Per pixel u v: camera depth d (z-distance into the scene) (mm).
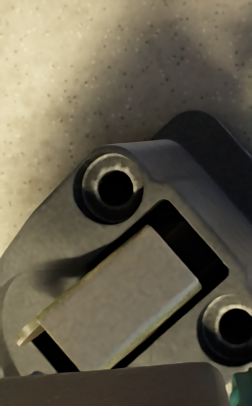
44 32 368
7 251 305
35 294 314
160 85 359
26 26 370
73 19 366
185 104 357
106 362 276
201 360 283
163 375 126
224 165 347
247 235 323
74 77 366
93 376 128
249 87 353
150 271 282
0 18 372
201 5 356
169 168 311
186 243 354
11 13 371
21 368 329
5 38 371
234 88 354
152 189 286
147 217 297
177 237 355
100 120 364
